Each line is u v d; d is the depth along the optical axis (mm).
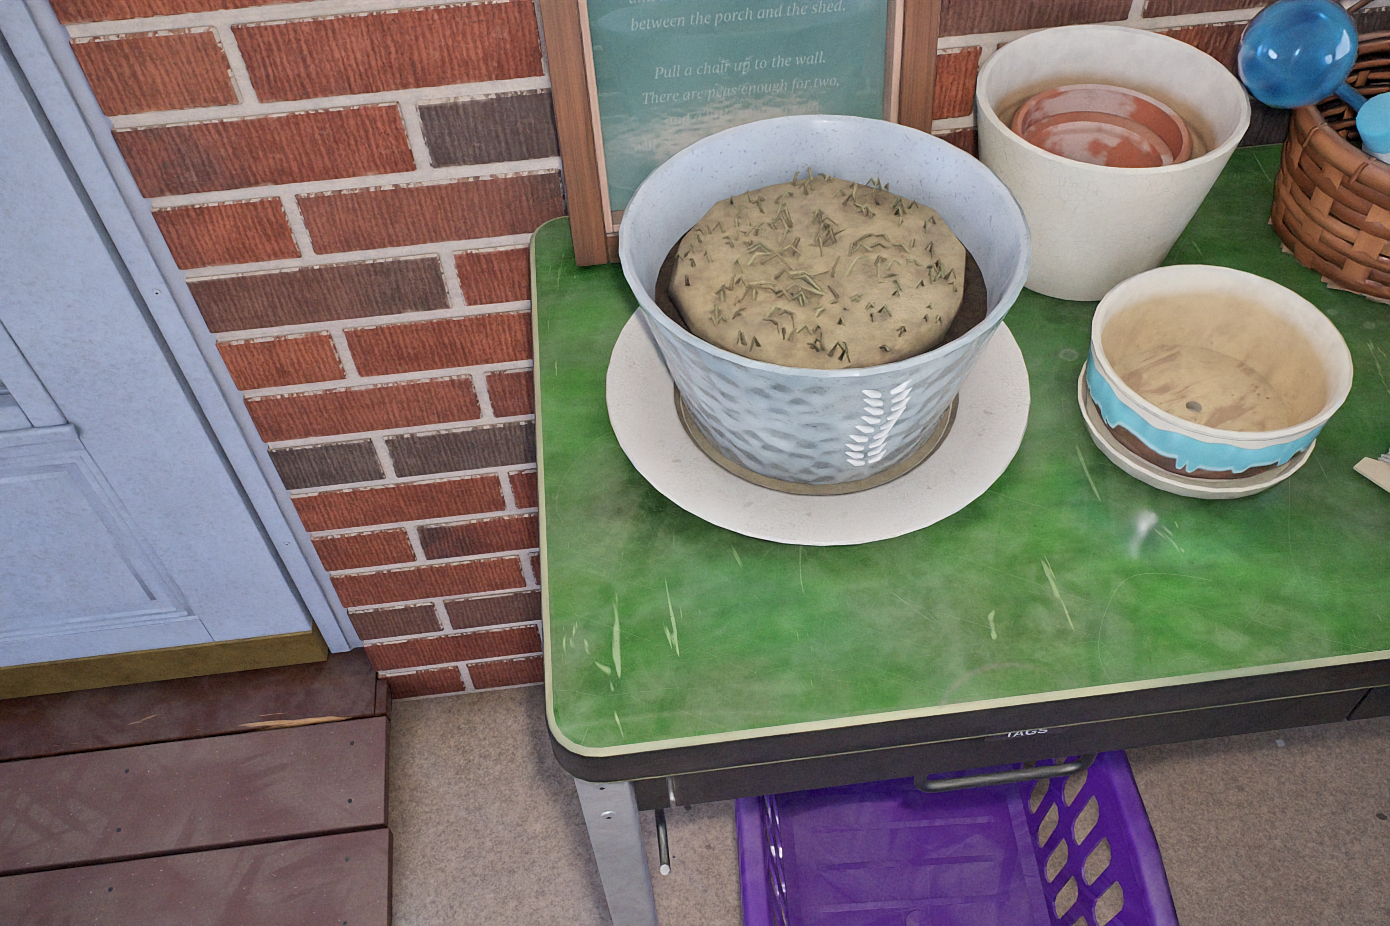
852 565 690
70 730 1397
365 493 1165
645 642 661
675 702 636
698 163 737
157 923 1279
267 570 1288
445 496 1183
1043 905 1277
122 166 910
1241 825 1338
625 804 687
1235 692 647
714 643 659
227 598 1318
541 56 831
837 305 664
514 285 986
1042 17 853
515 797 1391
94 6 767
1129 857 1089
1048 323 817
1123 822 1100
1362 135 739
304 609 1366
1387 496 709
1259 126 951
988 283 702
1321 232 811
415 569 1269
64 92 850
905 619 665
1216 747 1401
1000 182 696
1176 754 1397
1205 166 722
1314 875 1298
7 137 862
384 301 983
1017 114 806
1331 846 1319
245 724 1396
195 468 1152
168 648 1375
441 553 1252
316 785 1356
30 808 1348
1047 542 696
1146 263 799
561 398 787
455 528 1222
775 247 703
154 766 1372
